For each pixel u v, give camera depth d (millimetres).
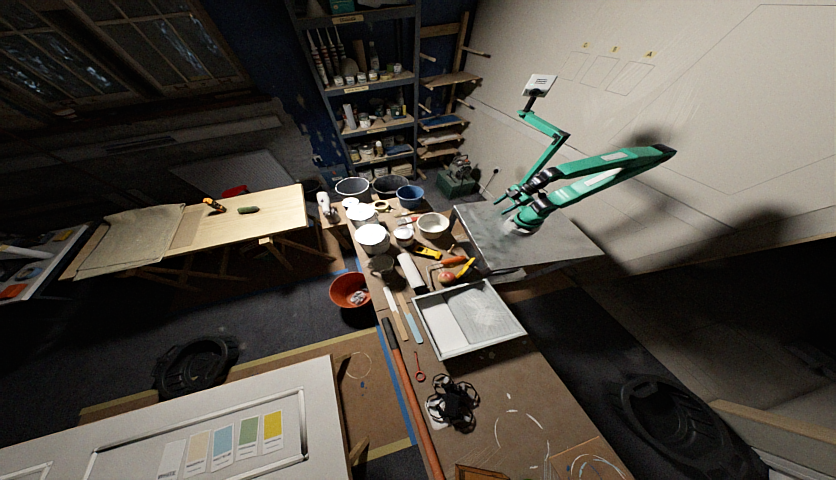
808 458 852
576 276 1572
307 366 763
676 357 1255
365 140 2067
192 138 1724
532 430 590
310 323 1542
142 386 1357
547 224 1053
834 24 522
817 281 1478
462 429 601
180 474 609
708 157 783
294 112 1779
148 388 1347
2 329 1682
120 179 1923
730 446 925
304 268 1855
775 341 1272
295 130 1926
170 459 629
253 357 1421
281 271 1852
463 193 2258
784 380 1155
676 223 938
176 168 1880
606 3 870
